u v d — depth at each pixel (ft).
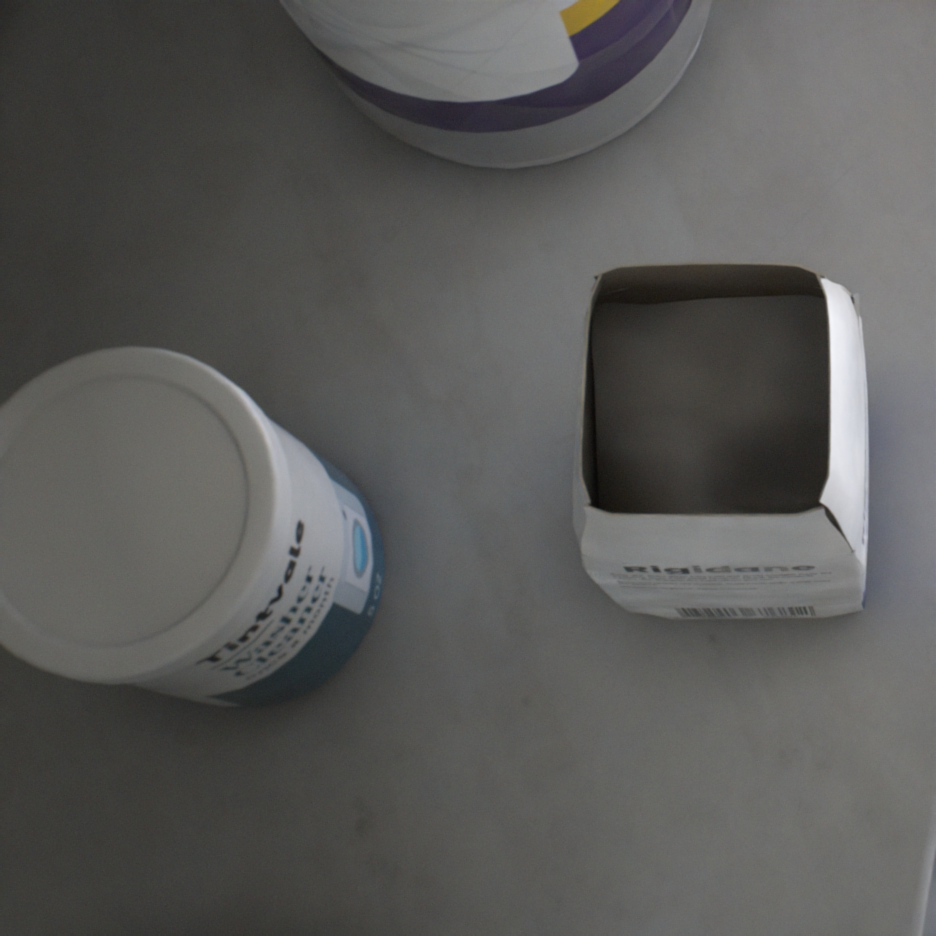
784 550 1.225
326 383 1.594
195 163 1.655
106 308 1.616
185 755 1.504
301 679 1.463
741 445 1.347
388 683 1.520
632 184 1.645
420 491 1.566
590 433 1.344
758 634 1.529
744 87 1.671
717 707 1.512
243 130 1.664
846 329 1.240
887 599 1.537
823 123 1.660
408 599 1.540
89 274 1.625
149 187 1.649
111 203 1.645
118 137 1.663
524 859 1.478
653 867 1.476
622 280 1.268
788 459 1.361
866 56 1.679
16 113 1.671
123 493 1.258
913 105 1.665
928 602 1.536
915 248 1.625
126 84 1.678
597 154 1.654
